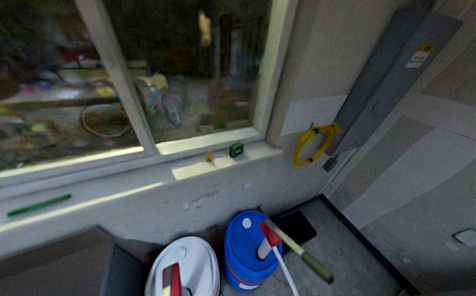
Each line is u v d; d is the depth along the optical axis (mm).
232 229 944
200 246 857
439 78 875
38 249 508
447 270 1000
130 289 723
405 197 1123
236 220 984
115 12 4301
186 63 5794
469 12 752
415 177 1052
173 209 726
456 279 971
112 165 553
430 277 1085
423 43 578
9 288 506
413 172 1056
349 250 1442
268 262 820
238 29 5863
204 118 3401
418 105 971
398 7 548
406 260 1195
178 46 5220
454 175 896
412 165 1054
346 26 502
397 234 1216
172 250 832
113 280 613
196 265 787
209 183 721
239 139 755
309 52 503
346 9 464
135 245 780
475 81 774
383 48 601
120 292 642
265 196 1130
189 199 732
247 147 766
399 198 1157
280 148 780
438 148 931
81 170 525
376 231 1358
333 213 1741
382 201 1266
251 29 6069
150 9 4657
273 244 618
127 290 697
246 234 926
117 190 516
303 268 1302
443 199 954
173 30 4950
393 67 592
